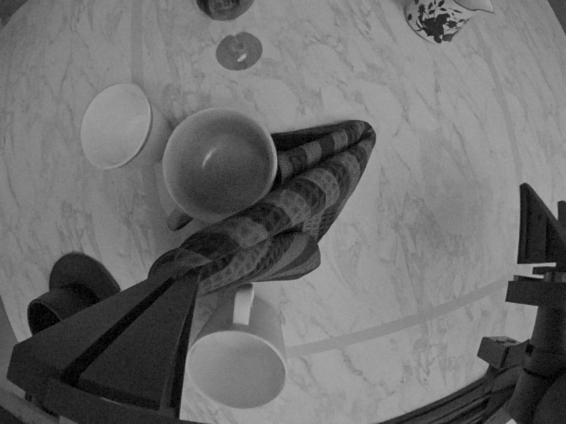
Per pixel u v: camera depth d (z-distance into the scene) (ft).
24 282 0.941
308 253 0.880
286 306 0.997
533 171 1.008
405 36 0.937
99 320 0.208
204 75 0.921
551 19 0.944
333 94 0.947
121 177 0.935
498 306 1.049
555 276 0.426
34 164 0.905
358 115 0.956
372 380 1.042
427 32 0.875
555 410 0.244
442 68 0.953
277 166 0.738
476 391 1.003
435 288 1.020
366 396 1.048
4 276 0.931
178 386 0.295
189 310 0.378
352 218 0.983
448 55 0.949
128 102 0.758
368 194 0.979
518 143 0.993
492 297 1.042
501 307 1.051
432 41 0.911
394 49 0.940
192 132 0.728
